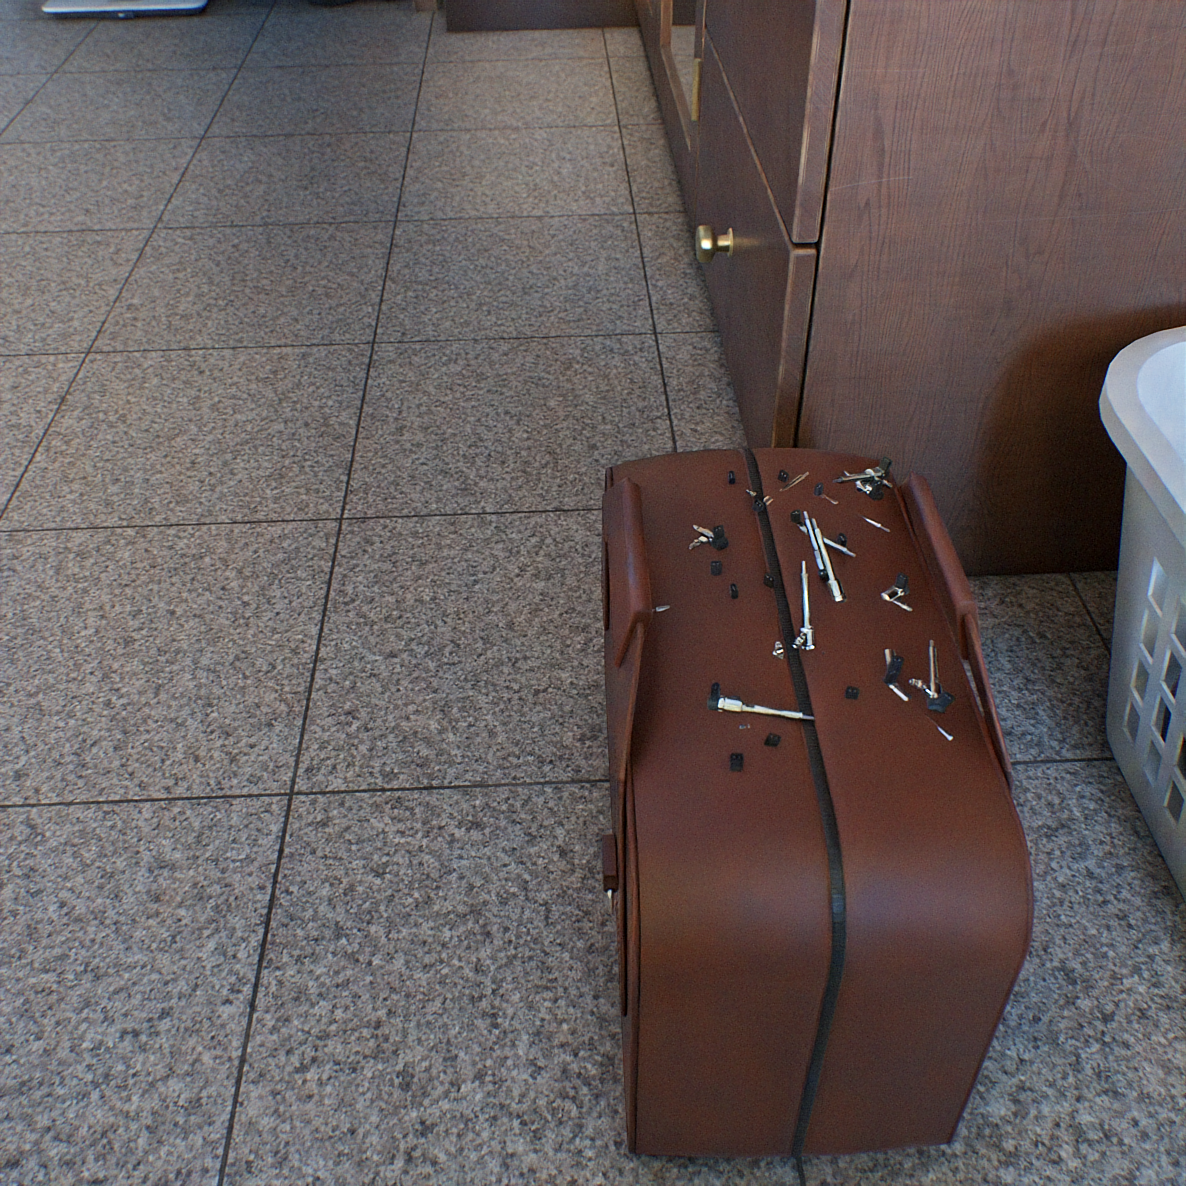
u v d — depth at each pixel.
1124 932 0.749
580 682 0.920
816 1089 0.575
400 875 0.789
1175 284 0.838
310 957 0.744
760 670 0.582
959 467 0.932
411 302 1.387
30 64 2.053
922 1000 0.526
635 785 0.541
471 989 0.726
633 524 0.604
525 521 1.073
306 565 1.031
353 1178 0.643
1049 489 0.950
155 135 1.795
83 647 0.957
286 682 0.925
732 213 1.056
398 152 1.732
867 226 0.800
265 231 1.537
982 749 0.553
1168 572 0.710
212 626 0.974
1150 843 0.800
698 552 0.653
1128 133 0.767
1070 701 0.898
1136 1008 0.711
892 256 0.815
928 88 0.743
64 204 1.609
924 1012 0.533
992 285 0.832
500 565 1.027
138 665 0.941
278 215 1.574
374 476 1.128
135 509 1.095
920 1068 0.568
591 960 0.740
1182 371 0.782
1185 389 0.790
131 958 0.745
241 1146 0.656
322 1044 0.701
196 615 0.984
